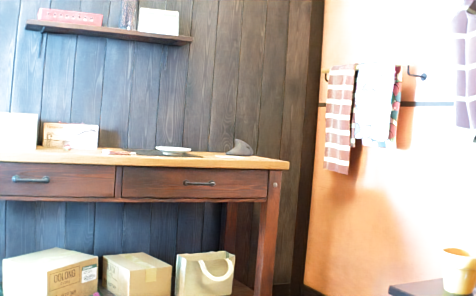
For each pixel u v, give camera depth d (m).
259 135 2.565
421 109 2.040
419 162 2.036
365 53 2.374
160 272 2.056
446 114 1.919
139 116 2.314
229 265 2.101
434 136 1.970
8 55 2.065
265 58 2.557
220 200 2.022
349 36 2.487
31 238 2.143
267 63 2.563
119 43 2.258
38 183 1.733
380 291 2.184
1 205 2.085
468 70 1.600
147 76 2.318
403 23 2.149
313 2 2.653
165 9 2.342
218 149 2.480
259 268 2.124
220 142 2.482
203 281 2.105
